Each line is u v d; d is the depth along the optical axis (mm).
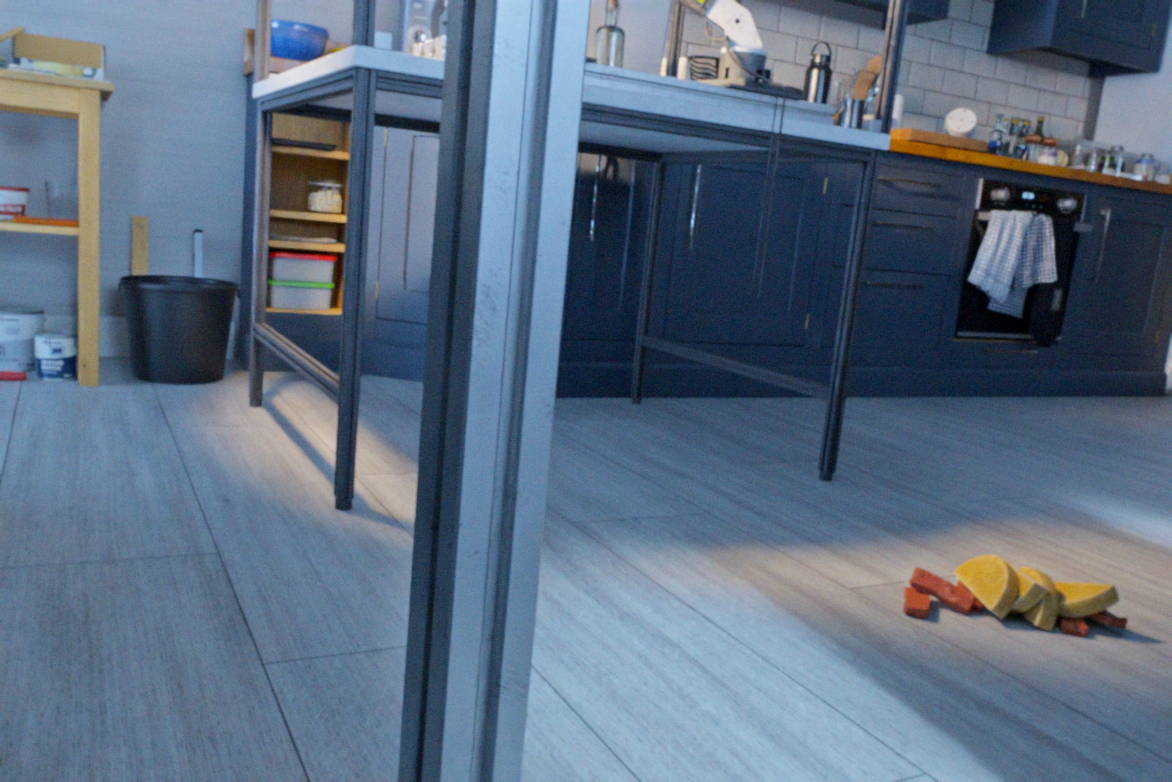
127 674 1101
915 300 3617
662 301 3117
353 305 1676
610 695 1159
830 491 2194
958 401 3691
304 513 1705
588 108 1806
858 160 2139
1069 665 1371
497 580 397
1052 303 3782
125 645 1168
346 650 1209
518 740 410
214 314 2667
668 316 3139
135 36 2841
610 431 2595
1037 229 3706
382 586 1418
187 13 2890
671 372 3163
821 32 3918
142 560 1430
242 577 1403
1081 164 4523
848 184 3365
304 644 1214
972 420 3301
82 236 2463
